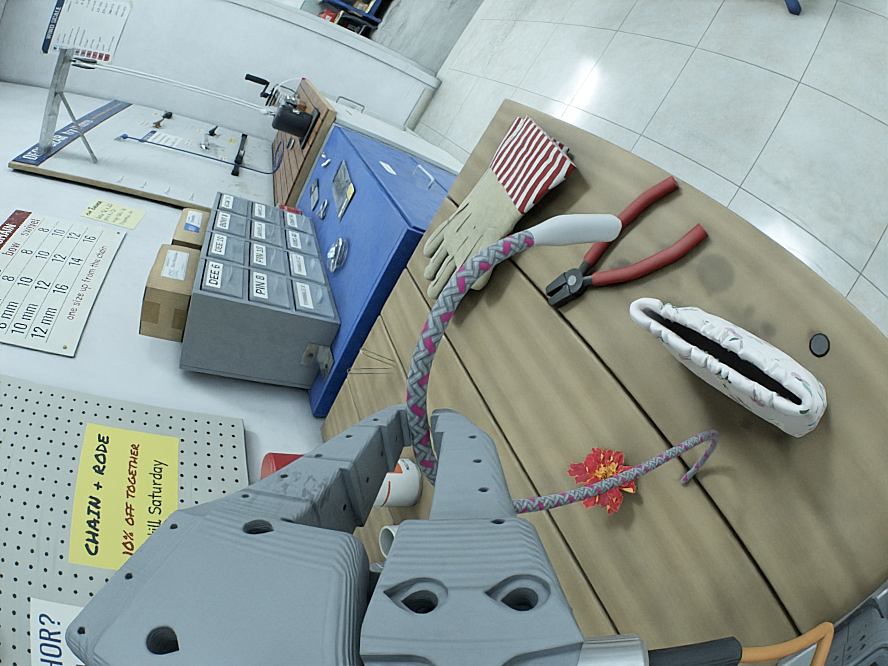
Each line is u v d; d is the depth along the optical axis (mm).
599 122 1432
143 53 1671
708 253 284
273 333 771
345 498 82
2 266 593
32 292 621
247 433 753
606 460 311
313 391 889
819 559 166
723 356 262
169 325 705
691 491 262
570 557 335
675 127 1151
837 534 161
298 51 2112
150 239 1032
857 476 161
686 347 198
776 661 159
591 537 323
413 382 104
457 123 2292
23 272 632
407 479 520
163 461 572
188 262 768
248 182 1651
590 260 370
